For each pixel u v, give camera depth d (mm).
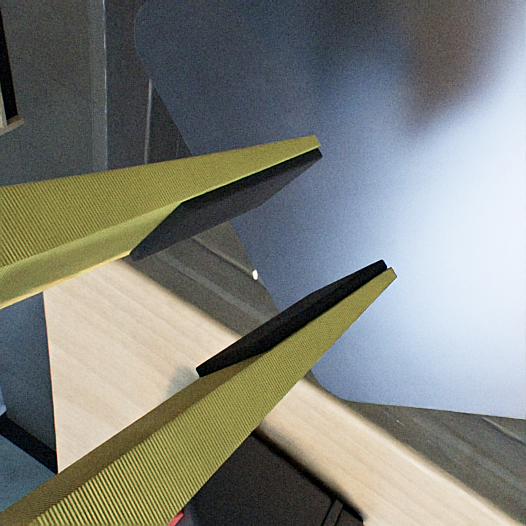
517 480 260
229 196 90
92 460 78
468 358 157
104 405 403
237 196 94
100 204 76
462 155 125
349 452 279
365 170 139
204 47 142
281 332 87
